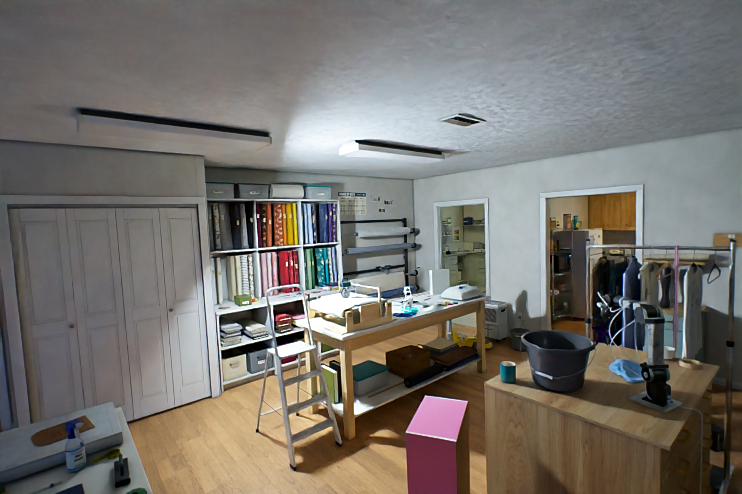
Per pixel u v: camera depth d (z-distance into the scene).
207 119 2.603
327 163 4.687
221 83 1.970
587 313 2.884
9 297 2.949
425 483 1.750
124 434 1.627
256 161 4.337
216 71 1.817
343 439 3.120
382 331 3.347
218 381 4.023
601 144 4.166
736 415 3.236
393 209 6.567
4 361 3.453
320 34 1.505
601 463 1.614
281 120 2.703
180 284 3.777
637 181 4.224
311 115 2.610
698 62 1.953
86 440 1.492
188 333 3.838
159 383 3.680
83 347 3.287
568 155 4.765
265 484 2.613
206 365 3.960
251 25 1.417
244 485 2.612
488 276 5.776
